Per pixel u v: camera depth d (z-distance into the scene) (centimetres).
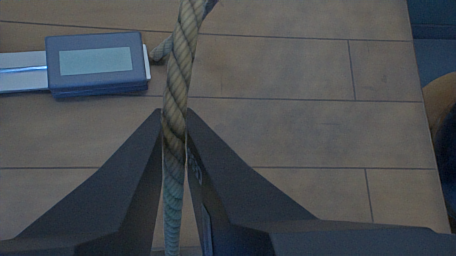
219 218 8.3
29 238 6.7
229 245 7.7
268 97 24.7
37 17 24.3
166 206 13.8
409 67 26.6
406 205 23.7
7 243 6.1
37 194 21.3
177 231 15.9
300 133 24.2
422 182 24.3
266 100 24.6
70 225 7.3
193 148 10.5
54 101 22.9
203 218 10.0
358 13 27.4
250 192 8.3
